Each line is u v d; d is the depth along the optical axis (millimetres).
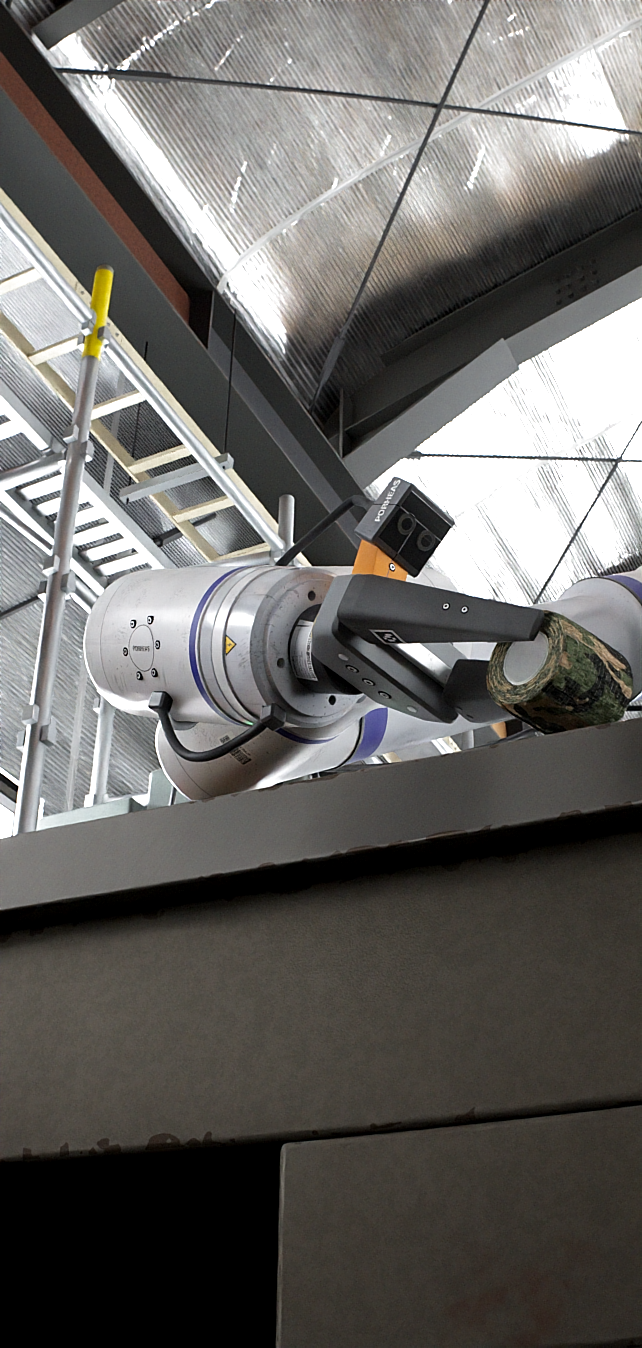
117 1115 473
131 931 504
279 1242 433
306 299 7576
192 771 1114
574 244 7802
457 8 6516
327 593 791
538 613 700
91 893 502
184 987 486
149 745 6053
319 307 7650
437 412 7804
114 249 5298
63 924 517
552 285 7840
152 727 6106
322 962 471
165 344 5733
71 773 5477
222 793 1123
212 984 483
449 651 827
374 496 8633
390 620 741
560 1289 396
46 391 5841
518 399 8608
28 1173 491
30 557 5505
